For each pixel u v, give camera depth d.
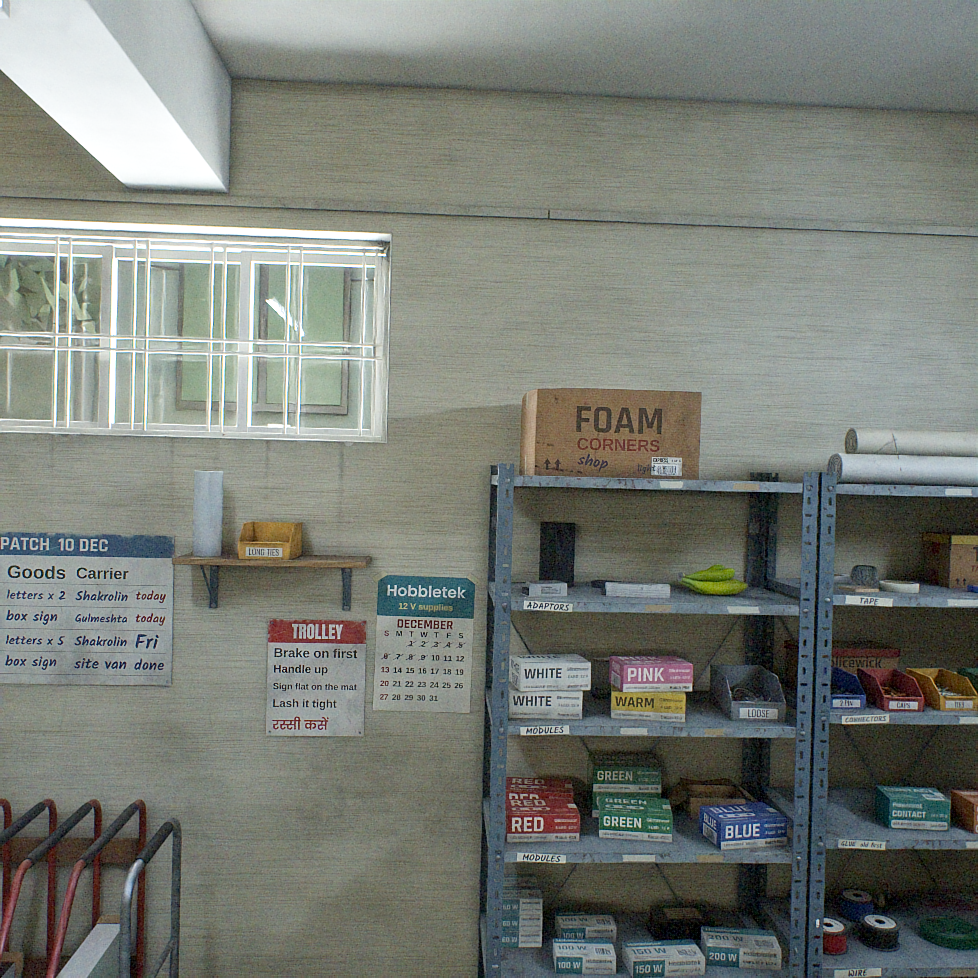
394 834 2.942
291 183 2.901
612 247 2.957
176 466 2.893
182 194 2.873
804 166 2.987
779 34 2.515
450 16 2.463
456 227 2.930
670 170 2.964
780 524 2.996
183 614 2.899
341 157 2.908
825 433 3.001
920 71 2.716
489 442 2.943
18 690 2.875
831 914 2.877
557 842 2.584
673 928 2.809
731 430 2.984
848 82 2.802
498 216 2.925
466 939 2.958
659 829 2.609
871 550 3.013
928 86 2.816
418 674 2.938
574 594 2.655
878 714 2.559
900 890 3.032
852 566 3.011
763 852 2.551
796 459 2.997
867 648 2.832
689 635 2.985
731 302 2.979
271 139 2.896
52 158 2.862
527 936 2.728
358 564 2.714
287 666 2.913
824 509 2.541
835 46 2.575
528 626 2.957
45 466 2.872
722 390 2.981
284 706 2.914
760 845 2.588
